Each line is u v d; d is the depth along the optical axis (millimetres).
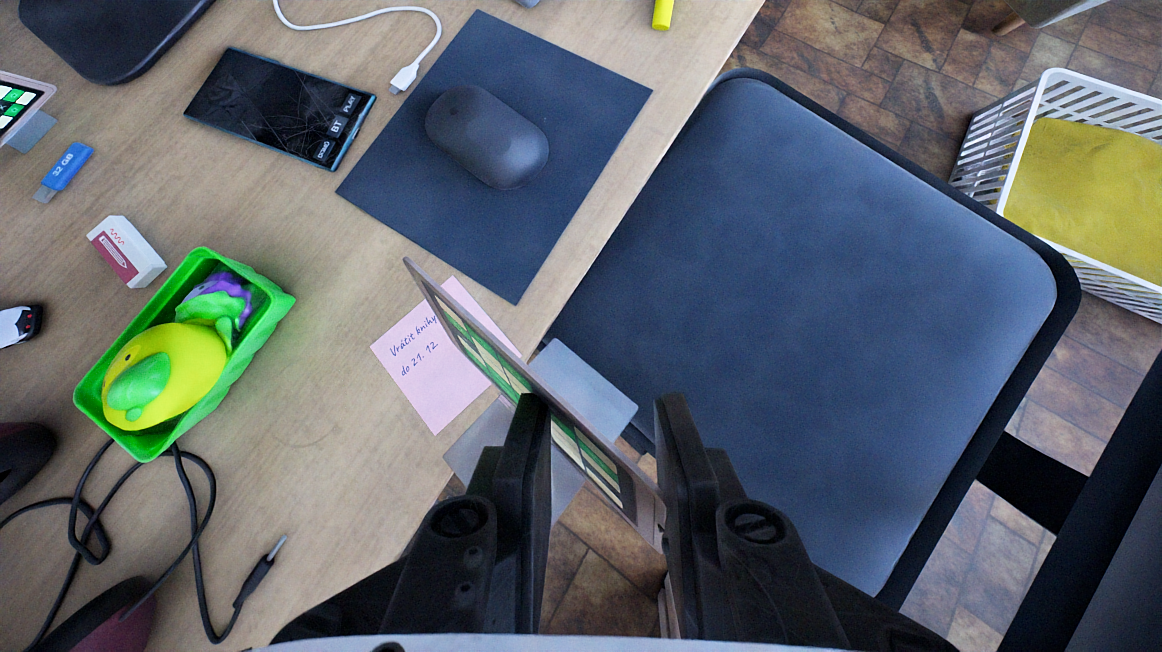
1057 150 987
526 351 354
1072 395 902
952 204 579
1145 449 418
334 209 405
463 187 398
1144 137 940
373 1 473
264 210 410
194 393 293
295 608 316
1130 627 338
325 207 406
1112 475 415
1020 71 1115
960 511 861
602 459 115
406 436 342
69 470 357
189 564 330
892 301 542
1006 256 552
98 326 390
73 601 330
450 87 430
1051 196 956
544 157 377
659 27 423
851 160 605
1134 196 914
